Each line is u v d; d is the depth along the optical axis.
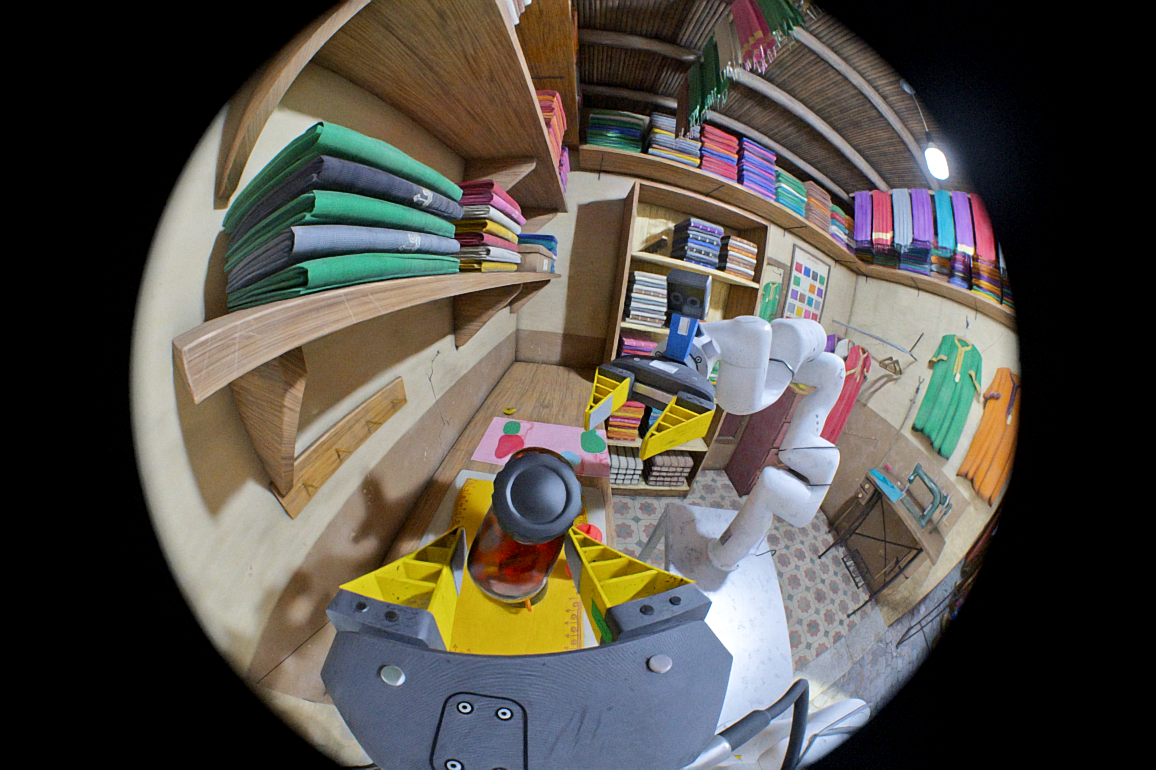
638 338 1.395
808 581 0.885
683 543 0.582
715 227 1.018
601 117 0.849
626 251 1.111
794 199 0.900
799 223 0.994
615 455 1.711
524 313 1.565
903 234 0.380
